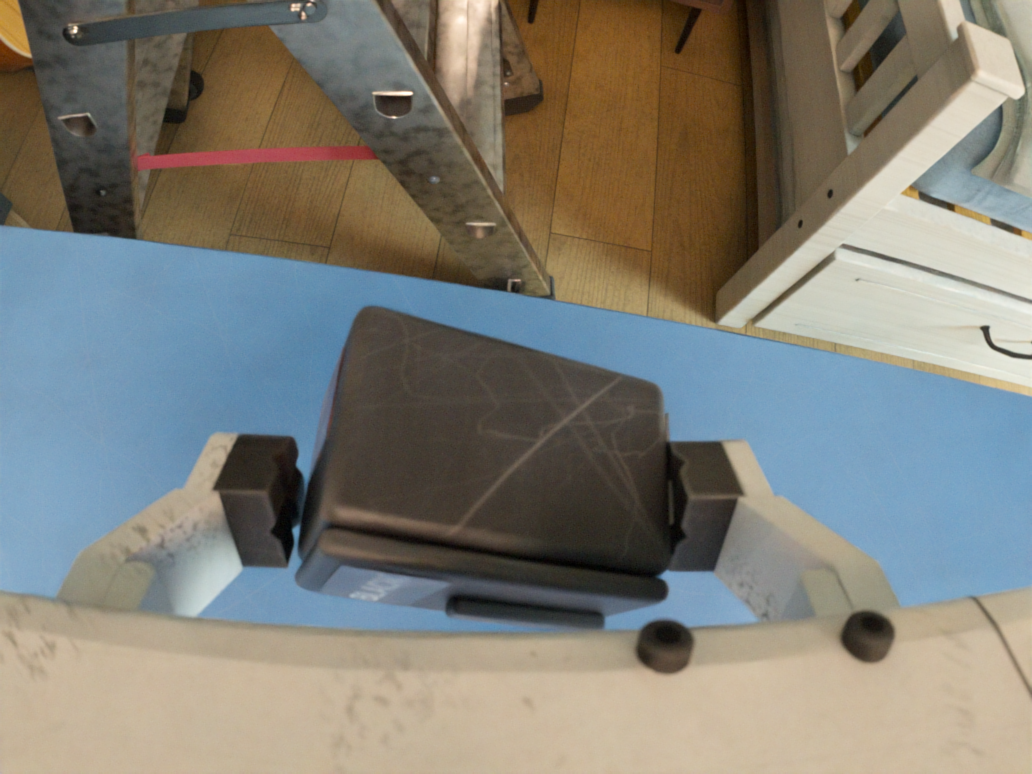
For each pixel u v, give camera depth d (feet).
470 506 0.308
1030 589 0.239
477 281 3.542
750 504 0.326
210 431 0.953
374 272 1.048
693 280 3.691
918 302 2.913
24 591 0.848
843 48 2.463
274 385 0.983
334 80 1.713
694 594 0.971
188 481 0.321
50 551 0.871
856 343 3.521
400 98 1.911
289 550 0.356
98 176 2.008
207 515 0.314
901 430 1.082
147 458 0.930
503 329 1.046
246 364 0.986
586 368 0.373
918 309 2.983
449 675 0.207
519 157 3.775
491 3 2.908
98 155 1.892
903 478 1.059
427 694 0.201
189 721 0.182
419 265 3.530
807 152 2.747
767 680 0.207
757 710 0.197
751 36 4.041
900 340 3.376
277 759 0.176
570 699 0.201
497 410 0.336
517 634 0.228
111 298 0.986
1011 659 0.205
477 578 0.300
